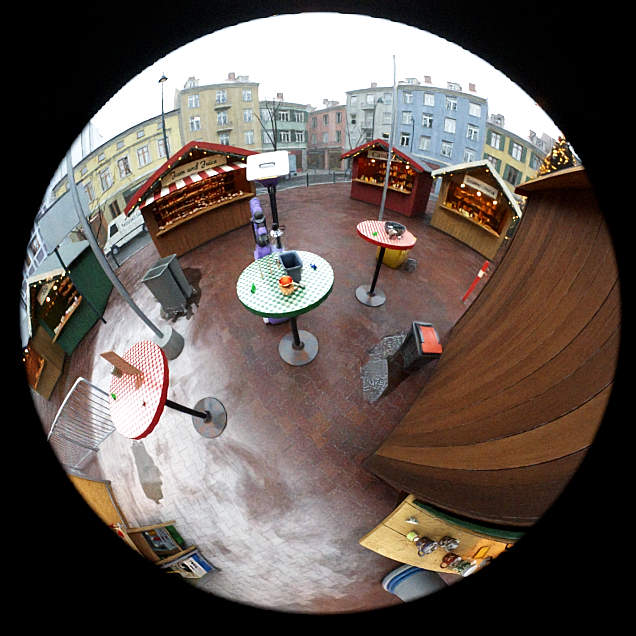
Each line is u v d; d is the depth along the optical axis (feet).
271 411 4.929
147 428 1.470
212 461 3.516
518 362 1.235
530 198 1.600
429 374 5.634
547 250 1.011
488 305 3.634
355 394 5.346
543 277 1.121
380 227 5.956
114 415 1.306
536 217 1.374
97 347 5.290
